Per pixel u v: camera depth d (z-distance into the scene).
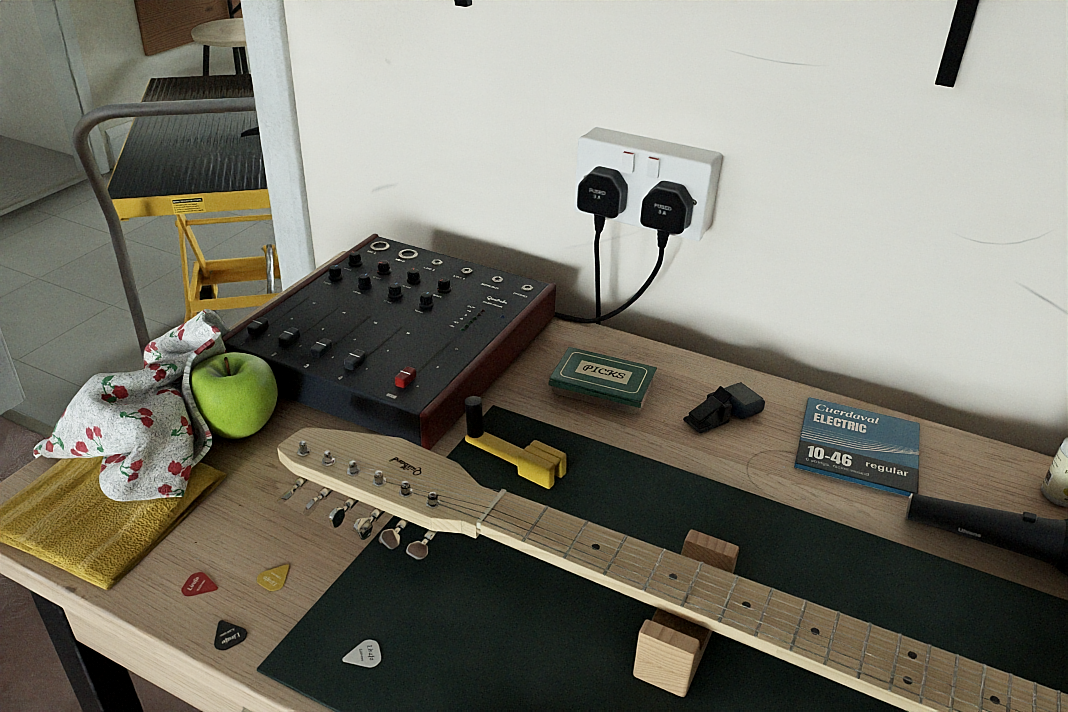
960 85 0.774
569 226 1.034
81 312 2.433
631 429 0.867
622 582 0.636
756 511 0.775
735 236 0.945
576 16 0.902
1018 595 0.705
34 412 2.072
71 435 0.764
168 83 2.107
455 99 1.018
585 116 0.954
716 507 0.778
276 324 0.913
